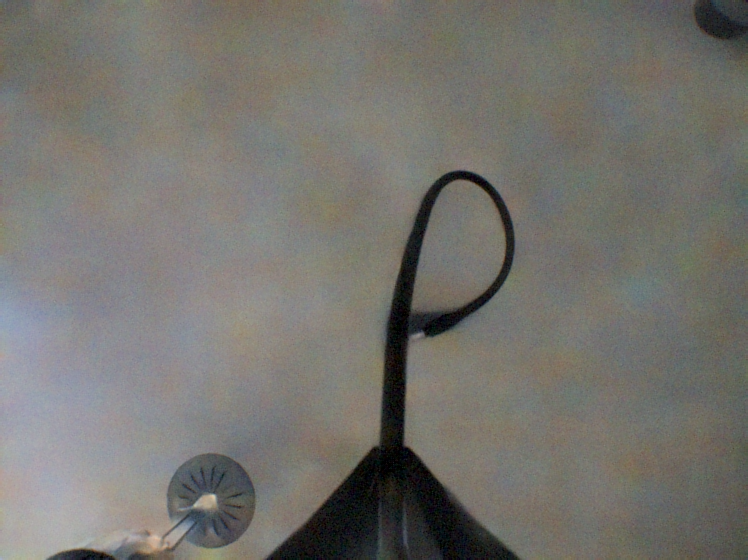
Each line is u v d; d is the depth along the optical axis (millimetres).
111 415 334
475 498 307
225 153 341
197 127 344
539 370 309
